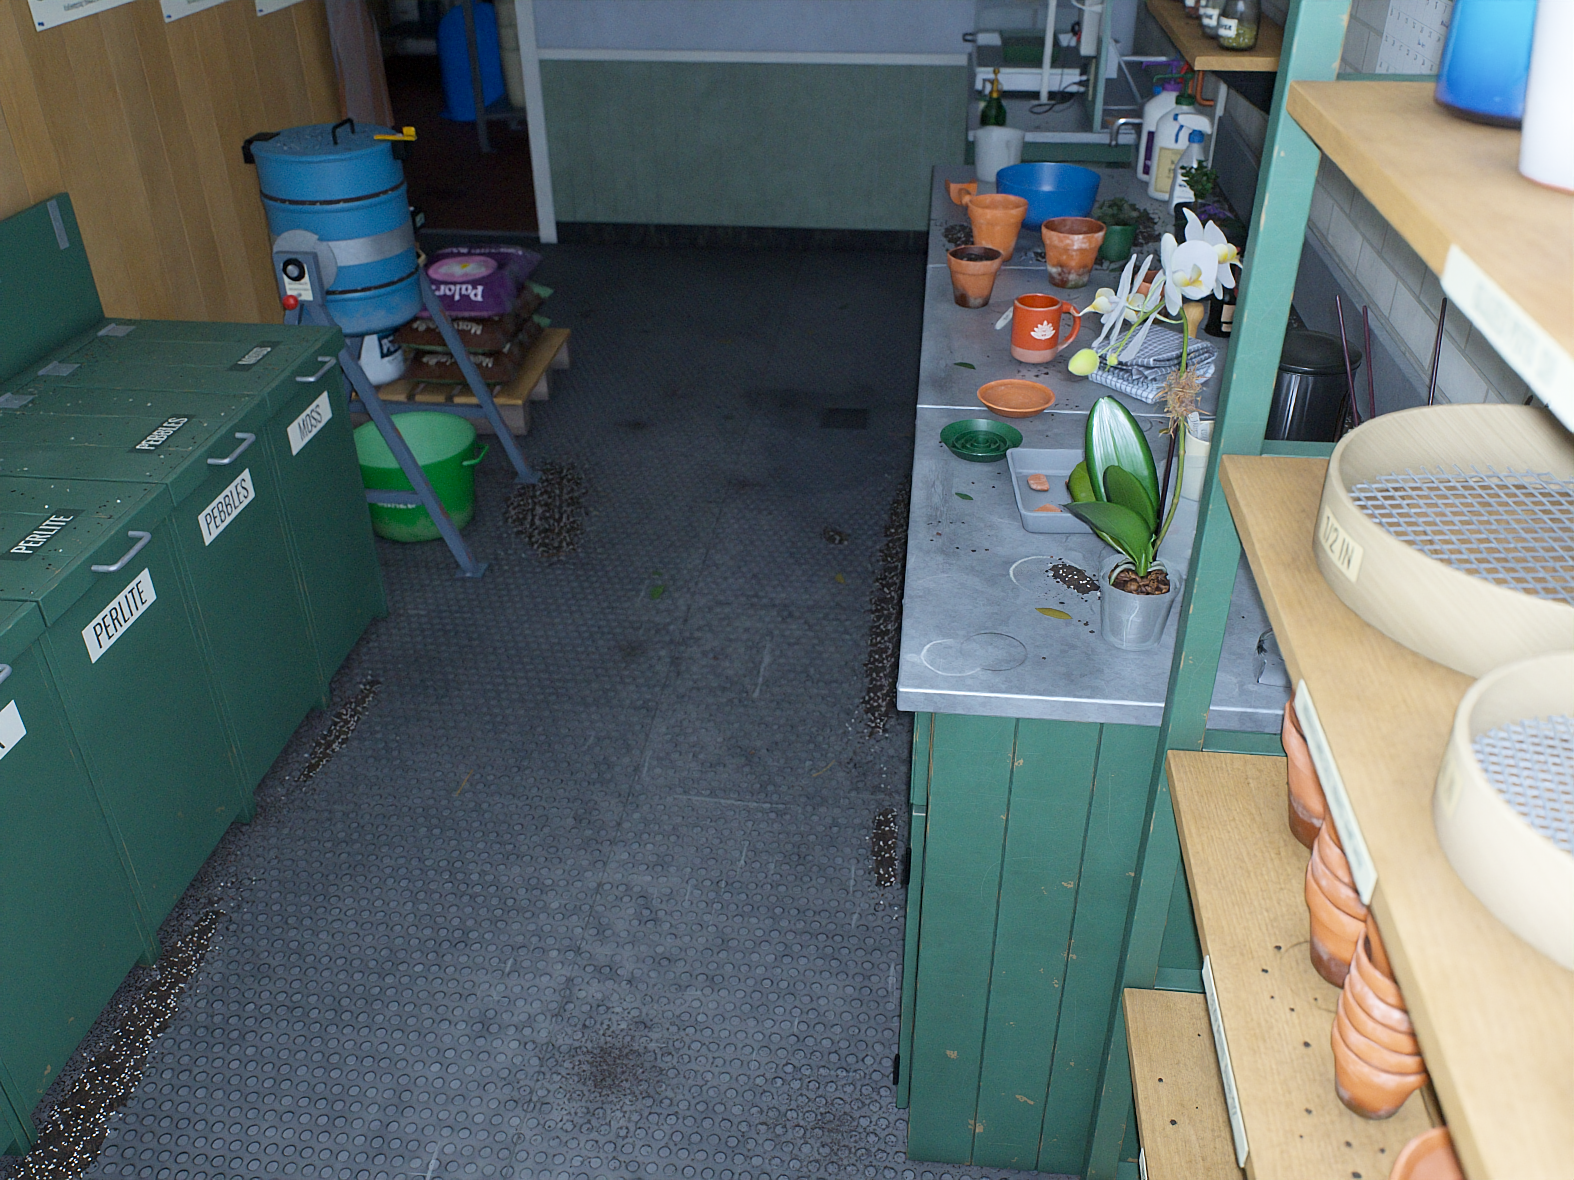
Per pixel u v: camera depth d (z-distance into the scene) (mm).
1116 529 1549
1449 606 945
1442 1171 918
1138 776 1590
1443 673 959
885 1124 2084
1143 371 2214
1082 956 1758
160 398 2599
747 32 5383
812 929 2434
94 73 2950
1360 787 853
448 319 3736
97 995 2204
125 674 2236
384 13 9622
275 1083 2155
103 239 3014
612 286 5435
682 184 5735
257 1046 2218
